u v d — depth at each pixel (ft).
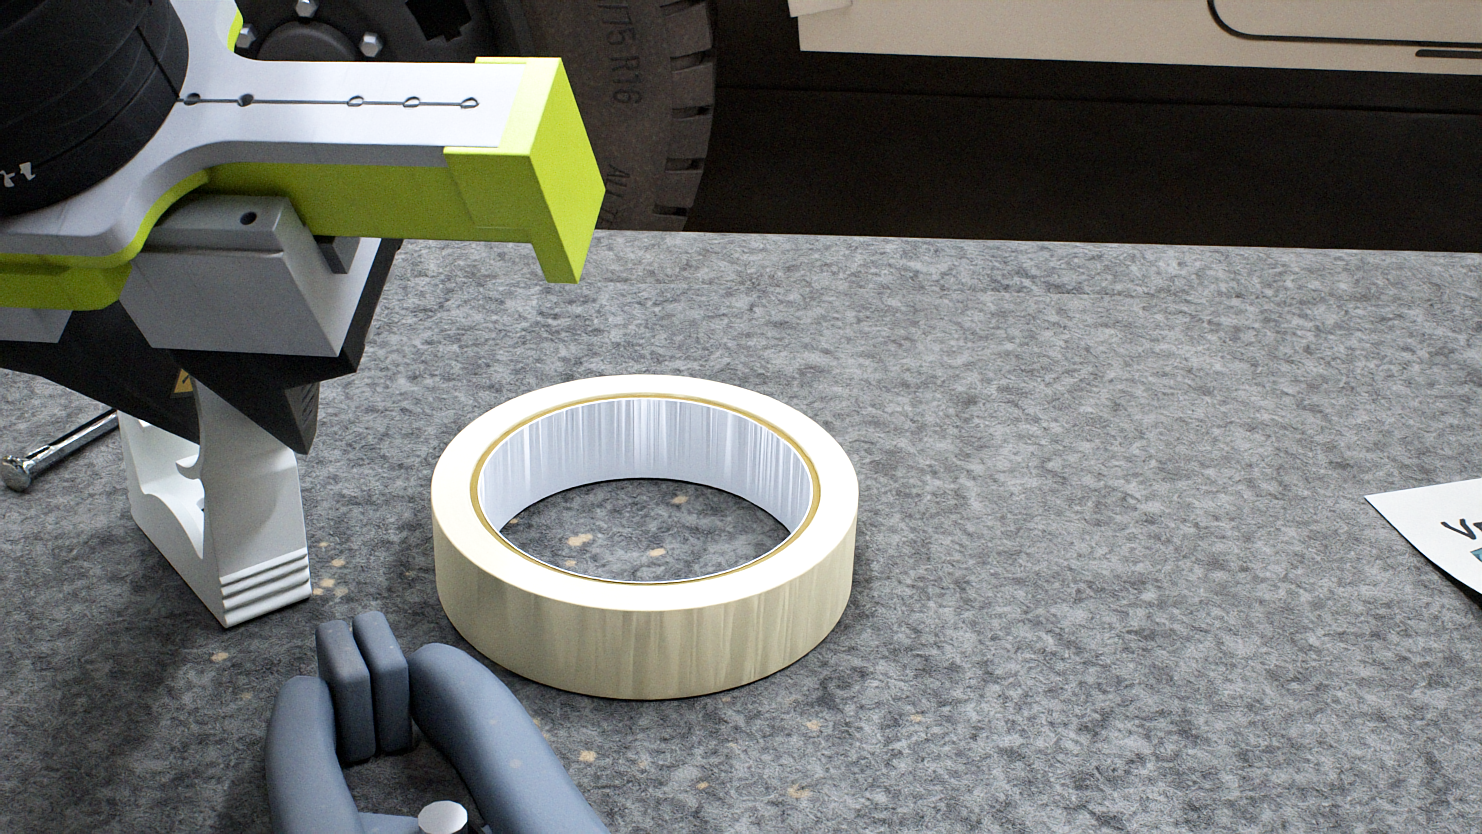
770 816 1.264
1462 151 9.076
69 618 1.413
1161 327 1.864
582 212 1.074
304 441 1.315
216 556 1.372
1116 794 1.296
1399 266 1.986
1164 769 1.319
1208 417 1.723
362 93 1.035
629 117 5.880
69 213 1.021
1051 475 1.631
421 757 1.300
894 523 1.560
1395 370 1.810
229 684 1.356
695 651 1.340
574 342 1.793
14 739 1.299
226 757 1.292
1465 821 1.287
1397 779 1.320
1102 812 1.280
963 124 9.117
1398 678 1.414
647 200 6.038
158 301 1.109
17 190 1.011
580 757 1.306
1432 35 5.872
